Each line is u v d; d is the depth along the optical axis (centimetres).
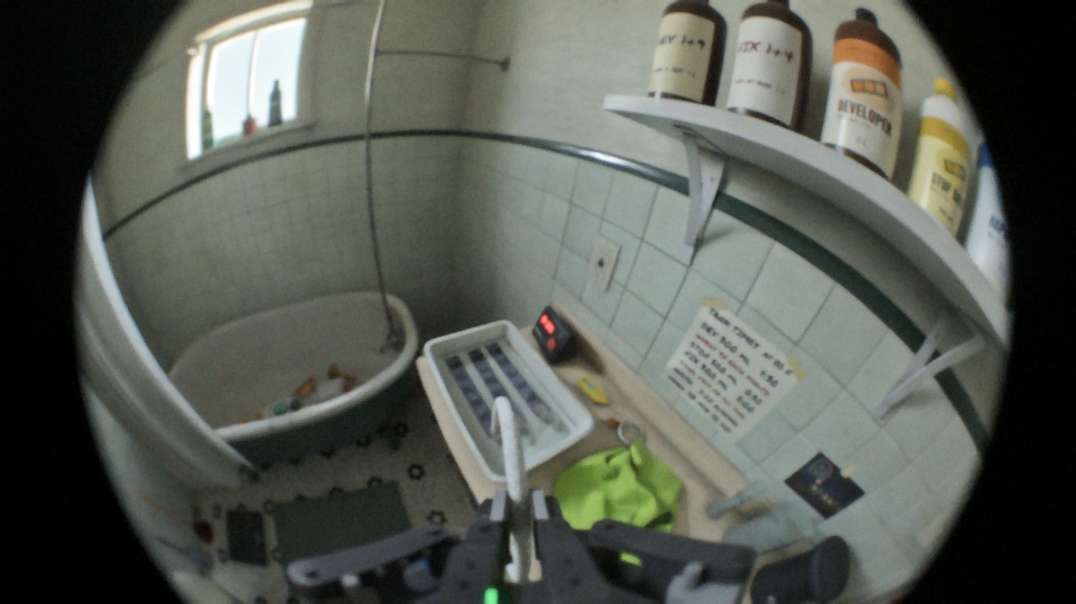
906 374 10.3
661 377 49.7
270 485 63.5
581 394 56.5
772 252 28.1
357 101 75.0
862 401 16.7
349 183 93.9
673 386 47.4
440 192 124.1
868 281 16.3
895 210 6.4
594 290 61.4
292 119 65.3
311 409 61.7
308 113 63.2
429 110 96.5
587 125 51.0
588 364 64.4
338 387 101.9
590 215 57.0
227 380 72.2
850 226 17.5
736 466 35.8
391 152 98.1
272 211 74.9
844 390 19.6
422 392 134.6
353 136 83.0
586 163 53.8
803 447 24.7
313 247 97.3
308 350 109.3
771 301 29.5
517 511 10.1
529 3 50.1
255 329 84.0
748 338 33.4
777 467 28.4
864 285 16.7
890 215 7.0
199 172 37.0
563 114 55.7
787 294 27.2
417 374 151.2
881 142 6.5
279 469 73.1
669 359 47.4
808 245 23.2
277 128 55.6
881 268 14.3
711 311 38.4
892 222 7.6
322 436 71.4
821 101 14.7
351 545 61.2
